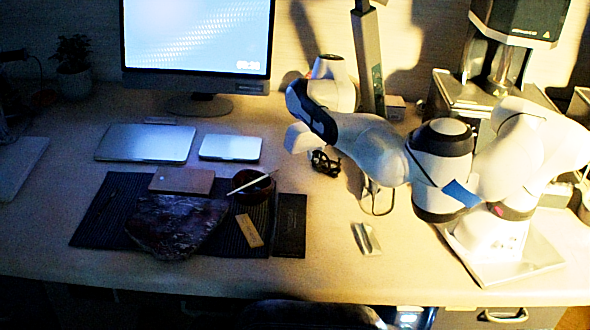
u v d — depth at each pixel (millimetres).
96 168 1361
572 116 1726
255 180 1294
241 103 1770
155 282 1070
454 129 865
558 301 1174
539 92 1619
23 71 1766
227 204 1267
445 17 1733
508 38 1329
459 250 1214
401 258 1208
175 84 1605
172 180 1322
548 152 1042
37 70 1770
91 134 1502
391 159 918
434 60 1835
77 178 1313
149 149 1446
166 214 1207
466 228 1213
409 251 1232
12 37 1675
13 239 1088
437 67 1853
